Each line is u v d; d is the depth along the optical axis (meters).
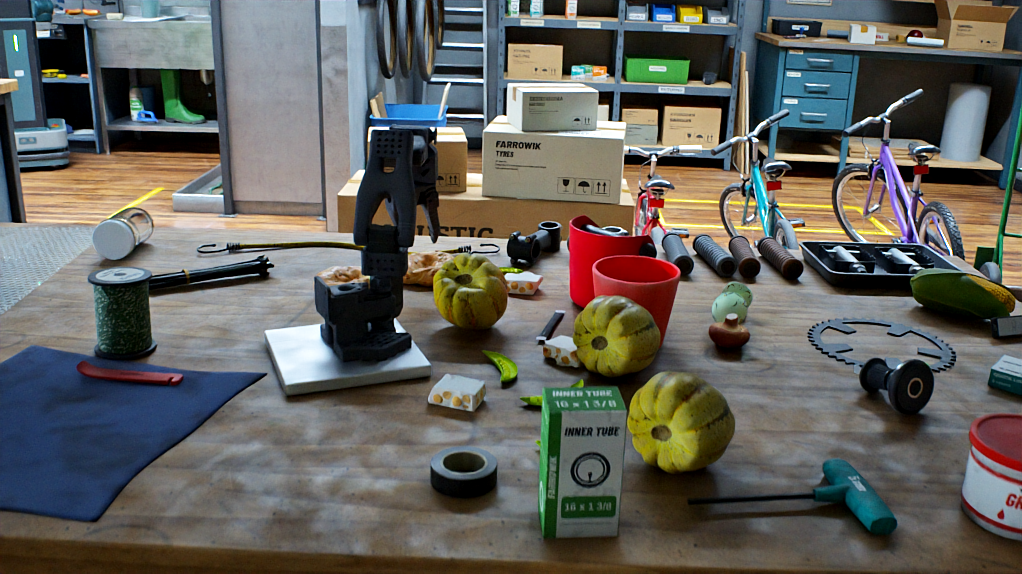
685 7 6.264
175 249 1.460
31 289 1.270
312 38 4.601
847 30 6.469
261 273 1.350
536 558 0.735
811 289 1.377
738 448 0.913
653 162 4.082
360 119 4.752
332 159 4.524
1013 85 6.225
